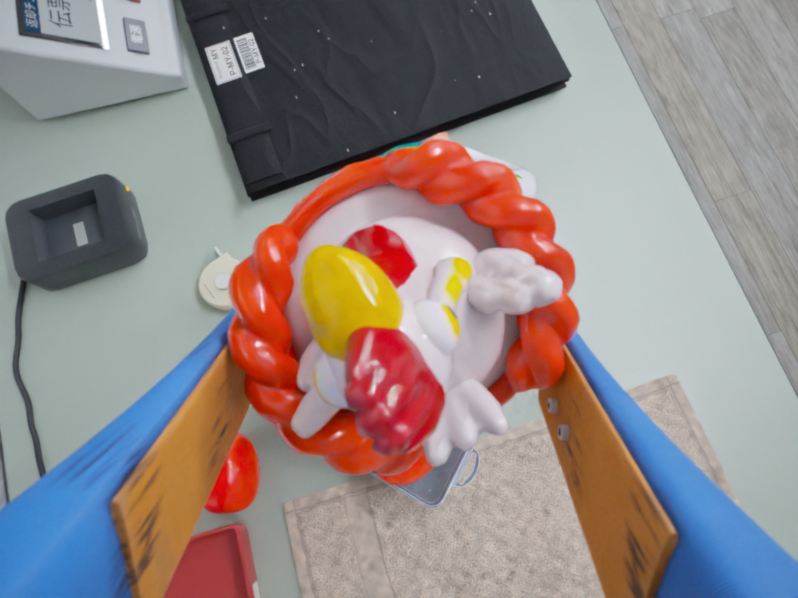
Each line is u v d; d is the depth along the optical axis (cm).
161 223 56.6
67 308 54.7
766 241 139.8
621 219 55.1
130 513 5.9
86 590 5.3
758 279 137.4
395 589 47.0
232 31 58.8
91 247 51.8
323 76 57.0
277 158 55.0
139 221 55.4
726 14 156.7
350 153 55.1
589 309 52.9
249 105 56.3
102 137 59.4
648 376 51.1
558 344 9.0
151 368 52.9
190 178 57.8
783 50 153.2
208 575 47.9
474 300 7.9
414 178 8.5
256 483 47.2
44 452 51.3
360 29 58.3
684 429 49.5
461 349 8.2
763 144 146.4
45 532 5.1
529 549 47.5
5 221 52.8
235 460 46.1
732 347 51.5
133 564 6.1
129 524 5.9
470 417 8.1
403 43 57.7
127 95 58.8
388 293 5.7
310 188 57.1
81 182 53.5
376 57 57.3
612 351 51.8
